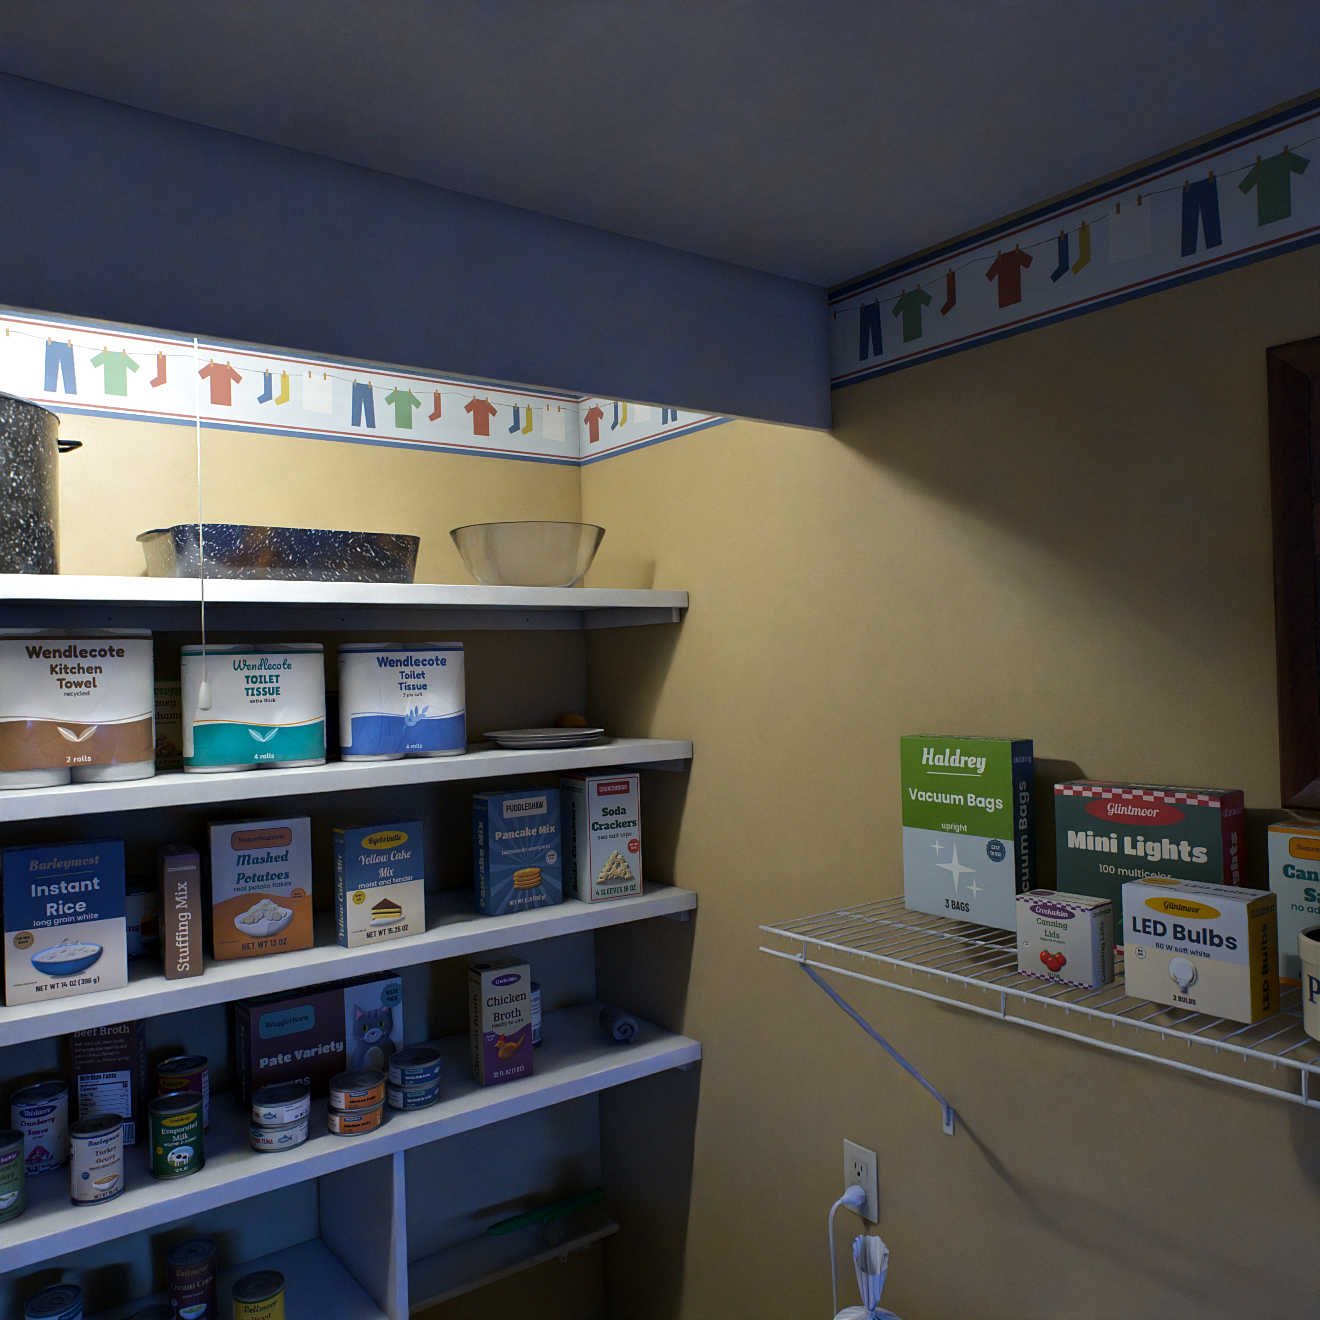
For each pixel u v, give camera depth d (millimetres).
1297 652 1213
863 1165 1763
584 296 1506
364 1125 1724
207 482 1929
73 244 1129
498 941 1843
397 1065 1818
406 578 1815
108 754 1576
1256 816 1269
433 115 1204
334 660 2060
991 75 1154
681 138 1272
